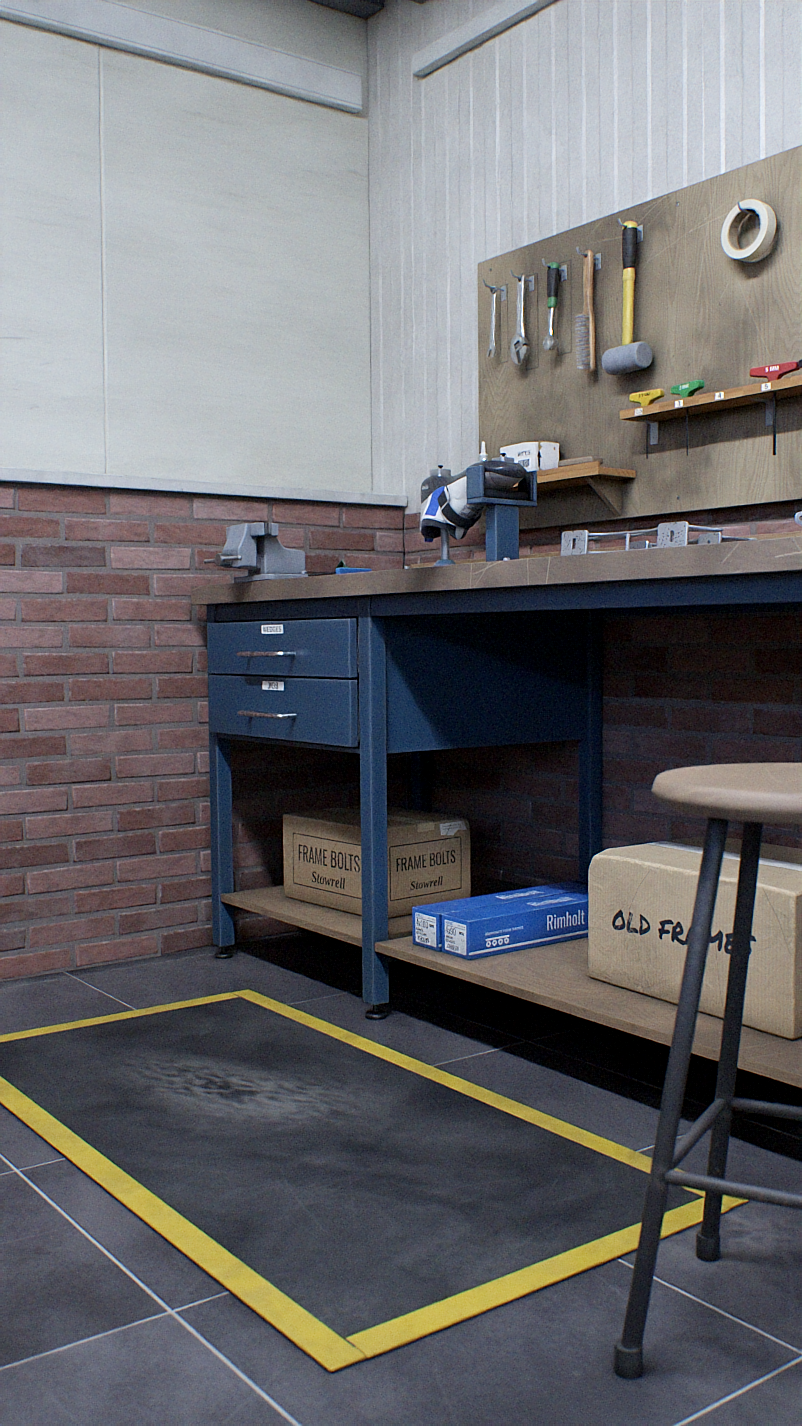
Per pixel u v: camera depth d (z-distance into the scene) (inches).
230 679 117.79
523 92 121.74
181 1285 60.61
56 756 117.90
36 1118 81.60
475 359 129.25
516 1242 64.25
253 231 134.09
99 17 121.68
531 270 120.01
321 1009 106.38
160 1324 57.10
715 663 106.44
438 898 114.74
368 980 103.35
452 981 114.73
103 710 120.37
